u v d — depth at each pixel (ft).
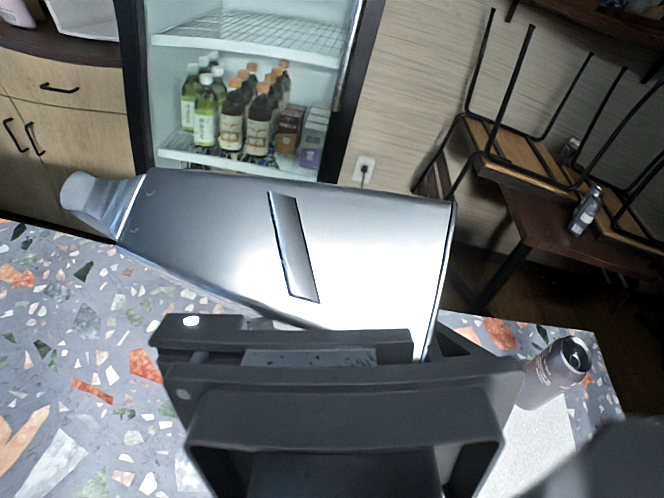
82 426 0.975
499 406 0.306
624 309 6.212
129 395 1.112
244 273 0.511
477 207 5.384
